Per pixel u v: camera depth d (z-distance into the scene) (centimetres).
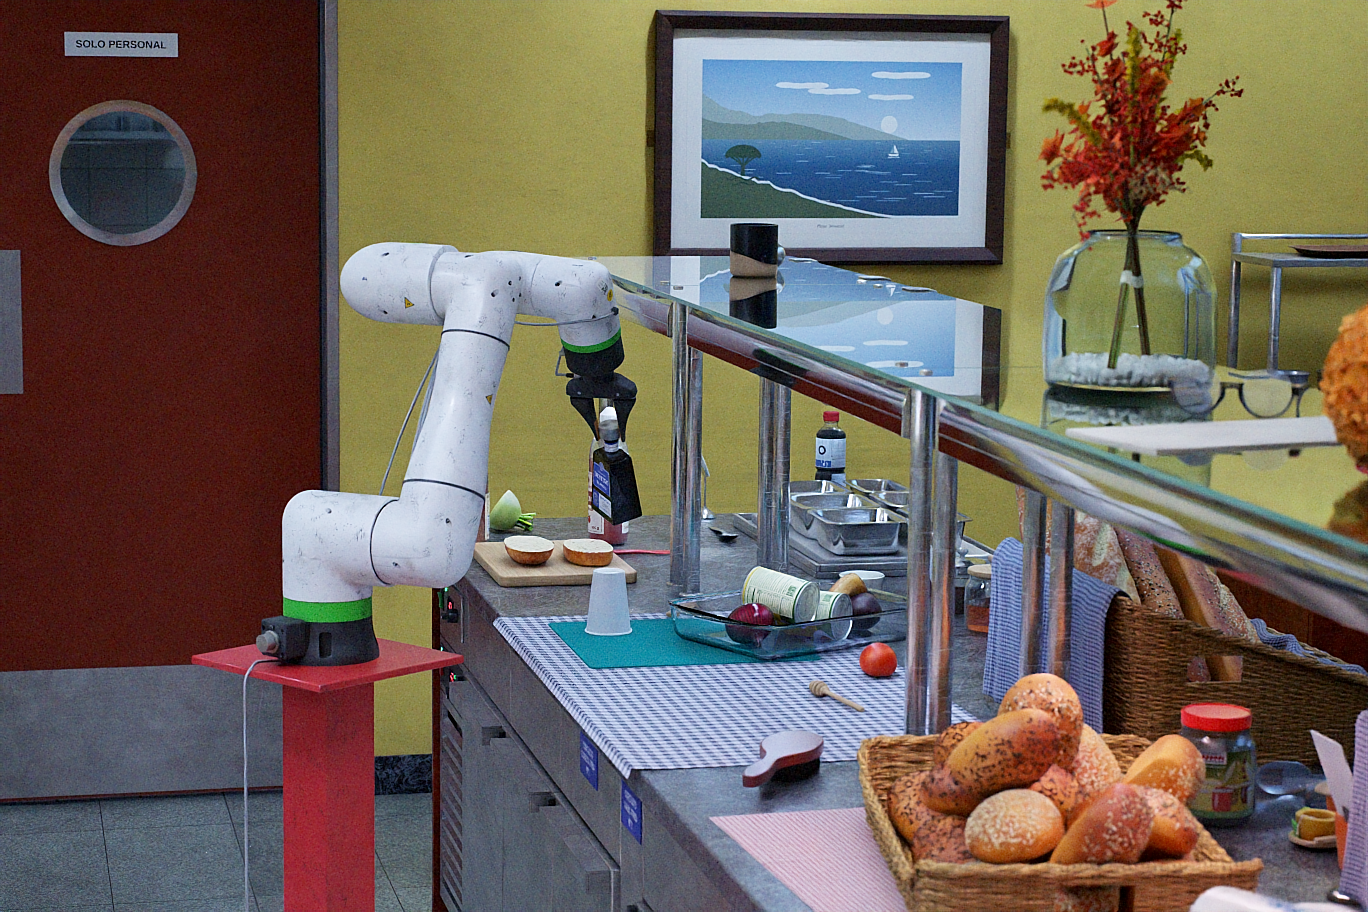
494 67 677.0
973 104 705.3
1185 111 348.7
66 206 663.3
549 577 501.5
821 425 708.7
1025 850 298.8
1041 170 712.9
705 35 687.0
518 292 429.3
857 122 699.0
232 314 676.2
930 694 362.2
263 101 670.9
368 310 434.6
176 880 620.7
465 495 418.0
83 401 670.8
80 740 681.7
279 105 671.9
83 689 680.2
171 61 664.6
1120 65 322.1
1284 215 730.1
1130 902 302.0
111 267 668.0
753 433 704.8
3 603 673.0
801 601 447.3
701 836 340.5
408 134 674.4
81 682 679.9
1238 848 338.2
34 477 670.6
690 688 420.6
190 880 620.8
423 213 677.8
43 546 673.4
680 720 400.1
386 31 669.8
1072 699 323.9
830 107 696.8
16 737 678.0
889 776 349.2
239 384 678.9
